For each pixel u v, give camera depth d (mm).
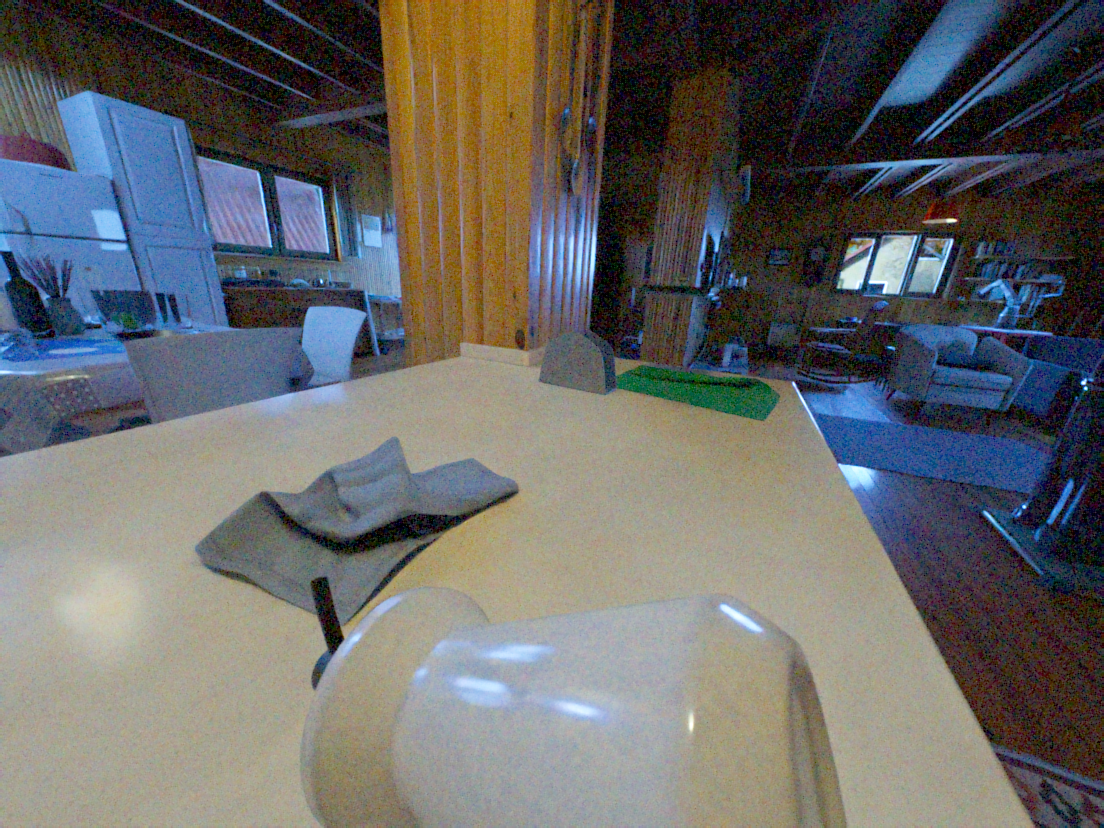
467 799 73
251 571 209
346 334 2079
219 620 186
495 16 642
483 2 645
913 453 2783
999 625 1324
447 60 699
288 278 4308
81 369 1088
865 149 3916
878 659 185
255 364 1336
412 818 97
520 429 447
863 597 224
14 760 131
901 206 5689
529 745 69
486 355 812
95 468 314
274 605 196
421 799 85
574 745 64
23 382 1018
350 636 116
